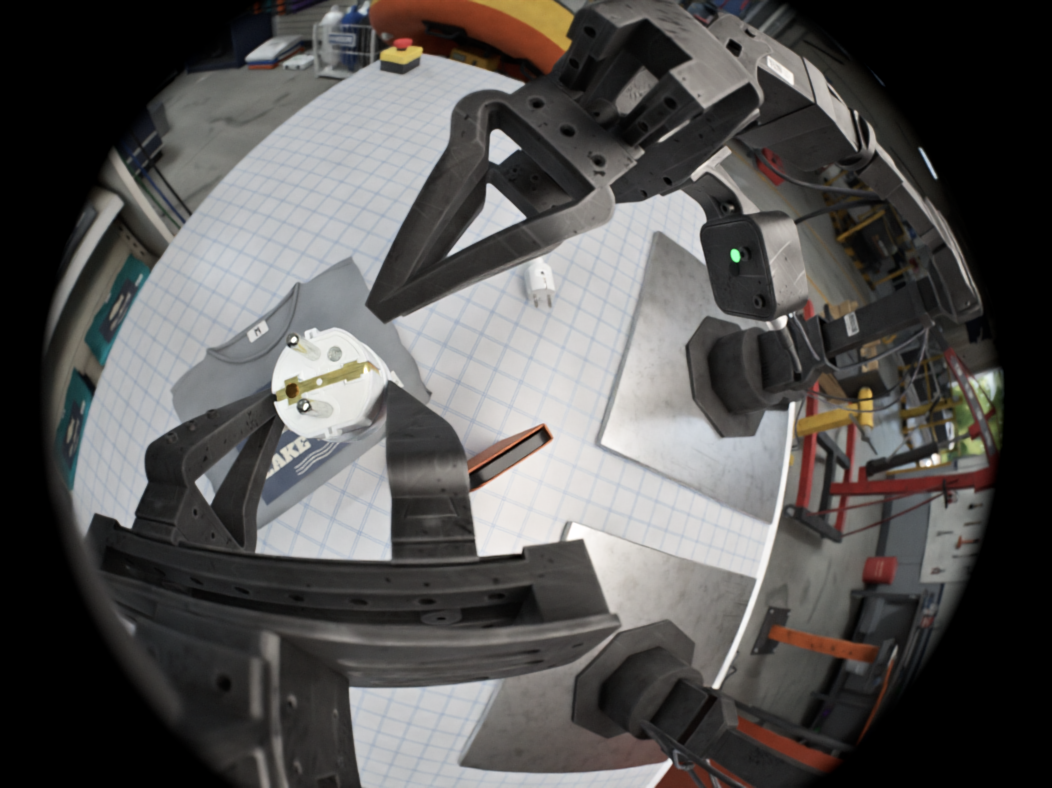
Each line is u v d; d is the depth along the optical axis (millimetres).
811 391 429
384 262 97
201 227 338
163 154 975
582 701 352
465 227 136
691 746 221
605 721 352
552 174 92
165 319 306
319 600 60
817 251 2665
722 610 447
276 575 57
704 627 432
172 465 60
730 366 460
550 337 460
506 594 70
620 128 75
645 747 363
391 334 375
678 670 321
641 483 458
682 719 264
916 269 4188
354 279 370
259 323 342
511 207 487
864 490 1371
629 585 411
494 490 403
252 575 54
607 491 442
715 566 472
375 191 430
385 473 372
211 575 50
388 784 263
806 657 1639
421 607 68
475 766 298
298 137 409
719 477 484
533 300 462
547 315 465
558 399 447
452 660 57
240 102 1198
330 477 331
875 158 87
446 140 484
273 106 1269
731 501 485
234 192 362
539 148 80
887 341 1496
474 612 83
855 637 1647
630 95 92
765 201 2451
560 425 441
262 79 1270
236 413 92
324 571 61
